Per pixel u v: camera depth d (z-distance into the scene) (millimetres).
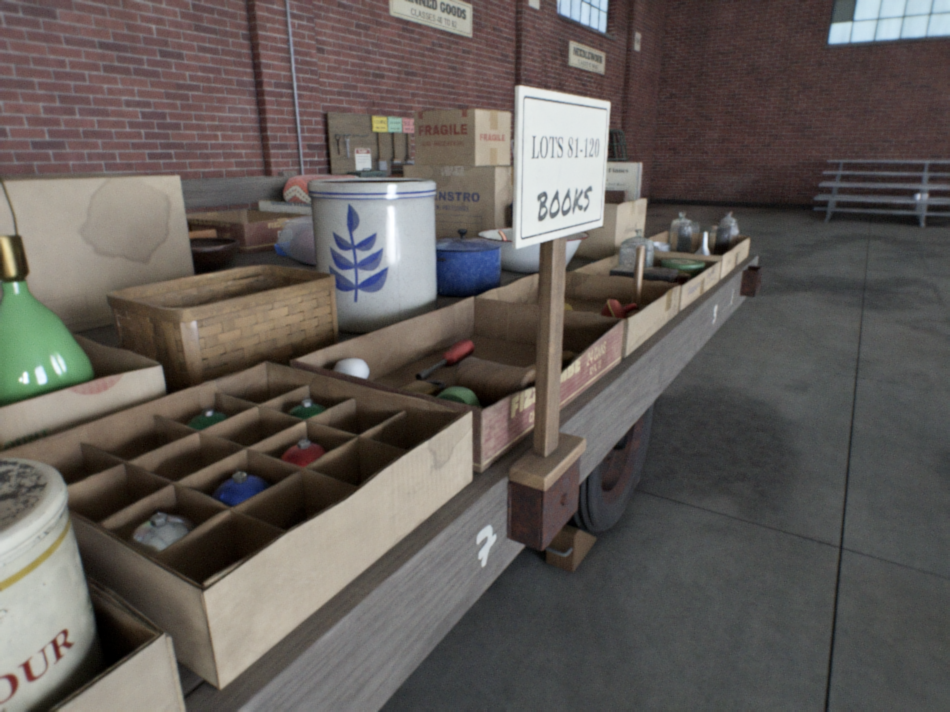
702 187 13590
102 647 441
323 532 494
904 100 11336
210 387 765
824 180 12341
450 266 1563
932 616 1602
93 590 429
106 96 3982
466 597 677
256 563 438
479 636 1537
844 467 2356
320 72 5434
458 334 1204
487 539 697
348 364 874
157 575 429
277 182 2925
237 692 430
